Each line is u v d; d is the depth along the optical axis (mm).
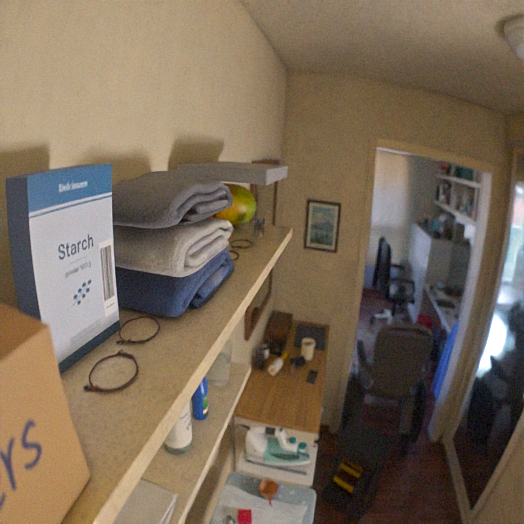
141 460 231
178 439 690
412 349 2139
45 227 262
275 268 2378
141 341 379
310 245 2278
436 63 1294
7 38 233
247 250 778
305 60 1745
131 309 458
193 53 750
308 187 2193
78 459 179
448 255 3979
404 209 5105
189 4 669
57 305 287
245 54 1156
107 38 430
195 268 455
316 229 2242
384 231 5275
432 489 1944
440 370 2851
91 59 407
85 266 327
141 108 581
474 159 1853
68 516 154
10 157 294
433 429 2431
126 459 220
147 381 317
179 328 426
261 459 1254
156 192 421
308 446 1375
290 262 2347
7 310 160
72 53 362
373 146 2015
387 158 4982
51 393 157
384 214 5210
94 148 467
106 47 434
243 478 1166
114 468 208
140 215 406
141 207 410
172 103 699
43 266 264
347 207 2165
